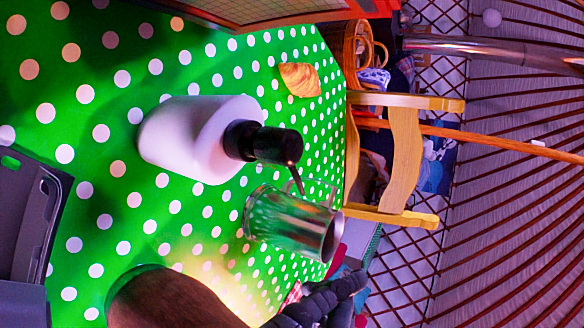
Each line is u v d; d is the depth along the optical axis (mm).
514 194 2353
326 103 579
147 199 249
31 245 121
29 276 115
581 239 1116
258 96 374
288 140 160
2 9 91
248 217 391
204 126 174
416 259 3552
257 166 406
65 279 174
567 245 1256
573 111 1546
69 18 141
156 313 178
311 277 727
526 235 1874
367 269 3359
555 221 1508
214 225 346
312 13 194
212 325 181
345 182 845
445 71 4090
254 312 484
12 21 101
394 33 1890
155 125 209
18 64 117
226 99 193
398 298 3129
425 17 3830
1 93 111
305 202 382
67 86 158
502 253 2130
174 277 229
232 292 408
